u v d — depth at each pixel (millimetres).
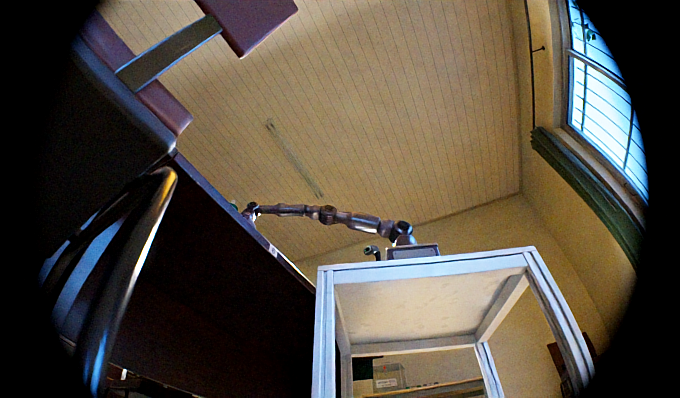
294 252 4562
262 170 3408
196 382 978
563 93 2035
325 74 2629
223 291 986
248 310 1090
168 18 2222
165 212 706
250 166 3365
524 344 2472
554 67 1925
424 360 2815
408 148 3205
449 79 2653
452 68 2577
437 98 2791
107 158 239
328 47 2459
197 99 2769
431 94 2763
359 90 2739
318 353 524
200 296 1016
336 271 663
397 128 3029
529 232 3228
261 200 3754
